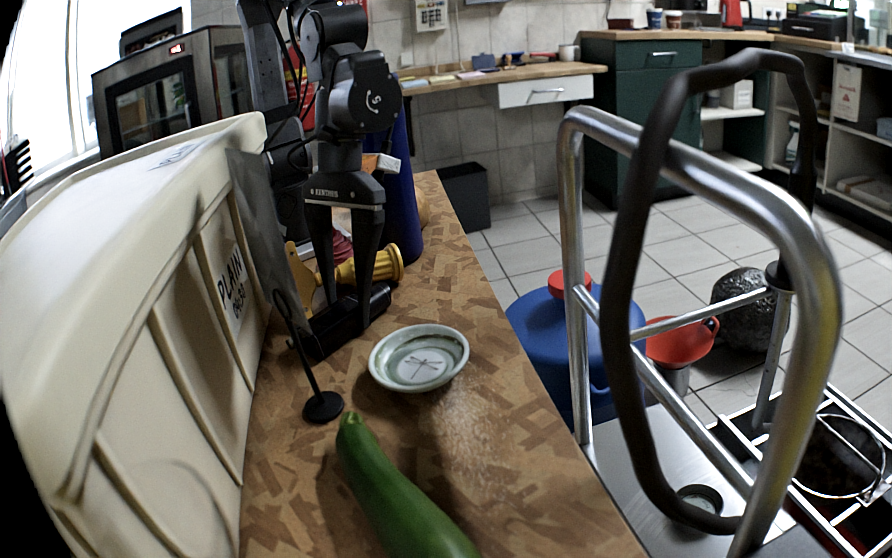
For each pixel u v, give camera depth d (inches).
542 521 11.57
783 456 10.06
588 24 101.88
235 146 15.63
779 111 110.00
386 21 84.62
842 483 29.89
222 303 13.26
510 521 11.53
